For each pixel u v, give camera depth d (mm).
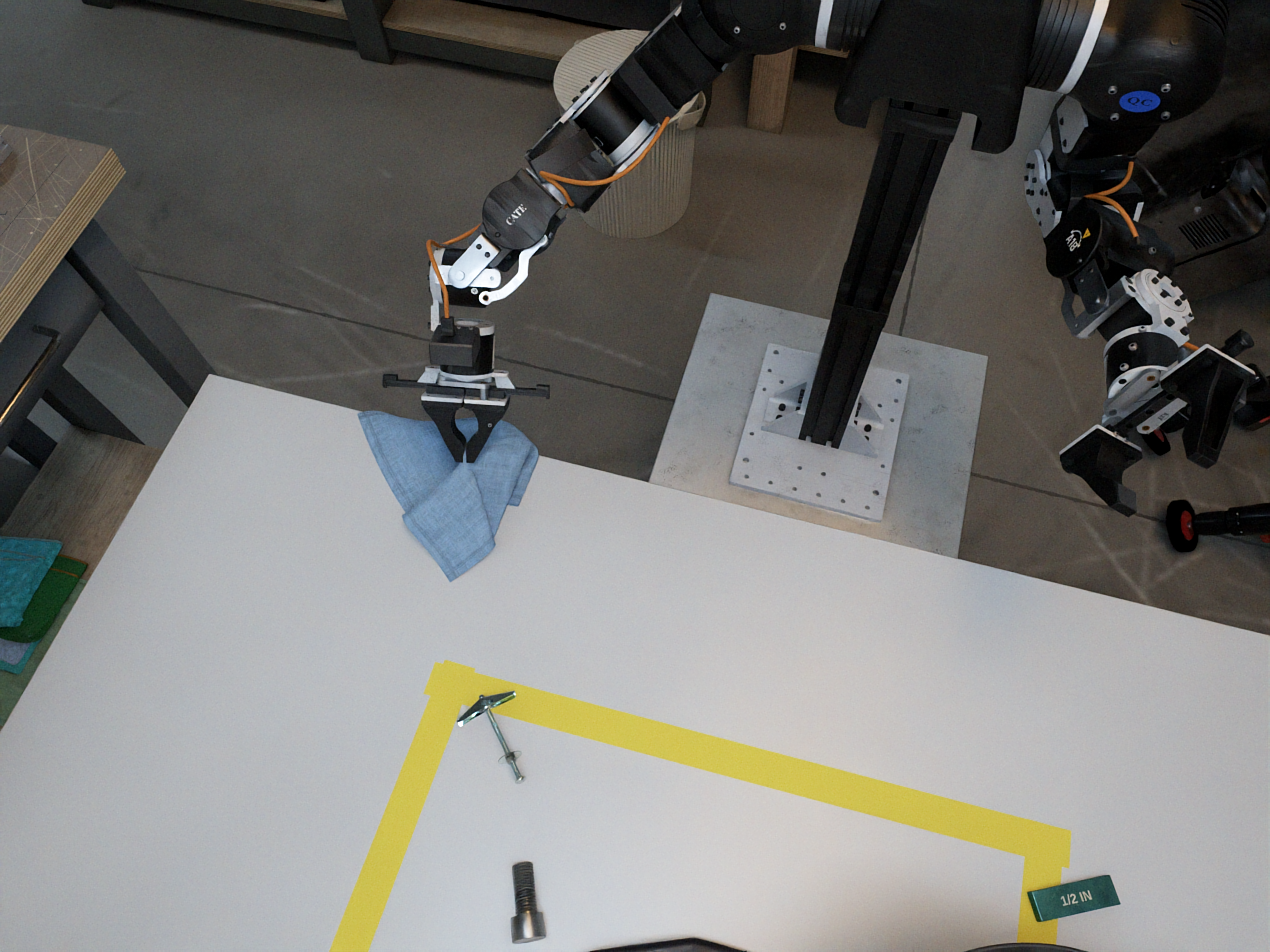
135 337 1258
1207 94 687
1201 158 1841
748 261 2099
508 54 2279
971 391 1384
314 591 983
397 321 2033
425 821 876
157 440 1903
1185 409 770
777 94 2175
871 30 715
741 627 960
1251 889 841
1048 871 850
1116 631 953
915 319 2021
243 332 2024
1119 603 967
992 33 682
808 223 2148
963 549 1774
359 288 2076
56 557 1568
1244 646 944
